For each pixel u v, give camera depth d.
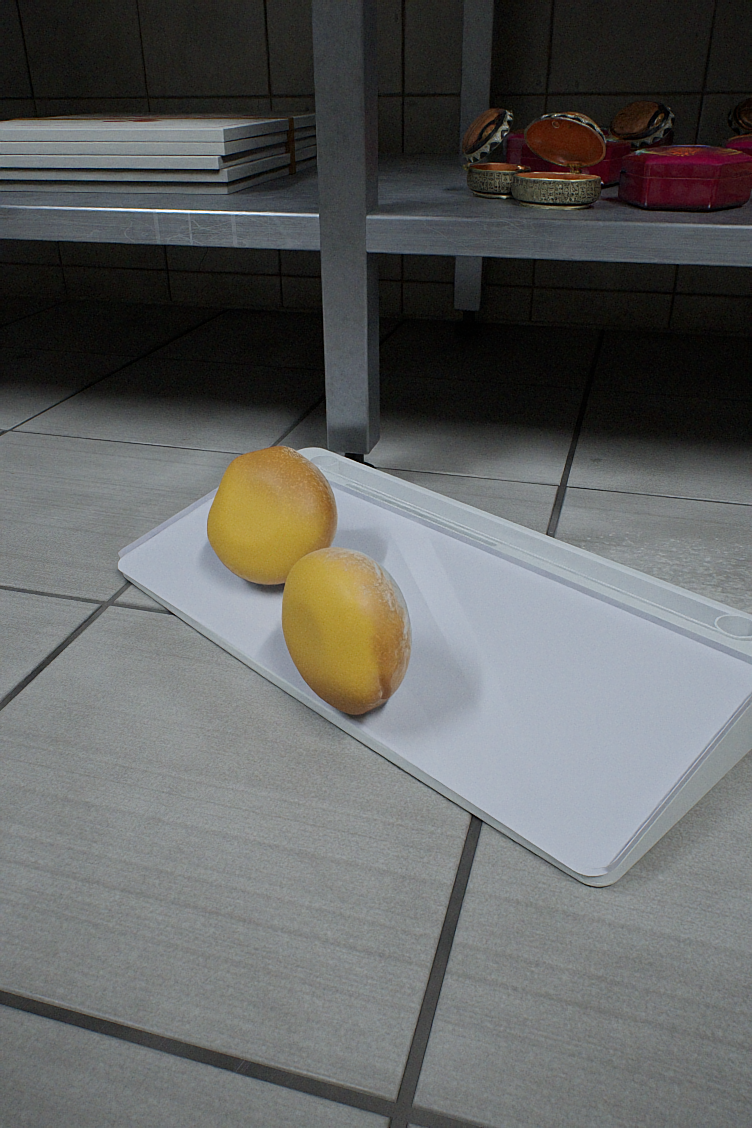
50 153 0.866
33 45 1.391
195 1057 0.359
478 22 1.131
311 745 0.521
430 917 0.414
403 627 0.477
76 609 0.658
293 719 0.542
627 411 1.020
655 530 0.757
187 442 0.954
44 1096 0.344
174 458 0.913
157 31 1.330
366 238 0.730
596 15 1.168
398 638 0.474
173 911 0.419
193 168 0.836
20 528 0.776
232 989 0.383
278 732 0.532
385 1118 0.335
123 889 0.431
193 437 0.967
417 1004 0.376
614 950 0.397
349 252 0.737
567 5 1.172
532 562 0.592
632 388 1.092
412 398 1.070
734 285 1.269
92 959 0.397
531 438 0.949
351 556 0.485
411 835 0.459
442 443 0.939
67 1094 0.344
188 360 1.232
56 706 0.556
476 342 1.286
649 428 0.971
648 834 0.435
